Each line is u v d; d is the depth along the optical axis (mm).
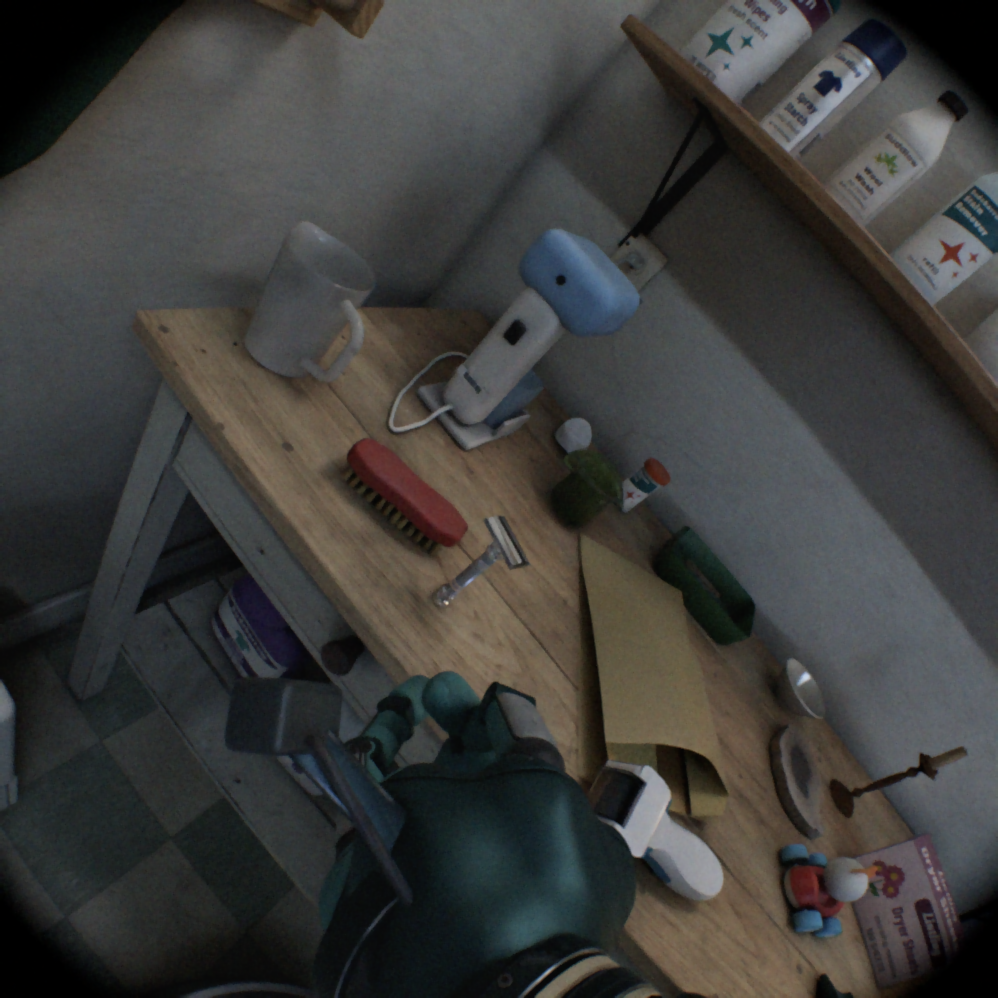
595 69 756
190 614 1018
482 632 510
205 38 389
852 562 816
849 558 817
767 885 547
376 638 440
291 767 945
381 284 890
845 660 863
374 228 759
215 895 939
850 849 698
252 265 661
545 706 505
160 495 608
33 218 414
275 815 905
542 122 793
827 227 569
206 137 473
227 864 985
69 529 834
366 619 439
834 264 711
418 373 700
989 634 745
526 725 188
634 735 496
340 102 540
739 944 472
